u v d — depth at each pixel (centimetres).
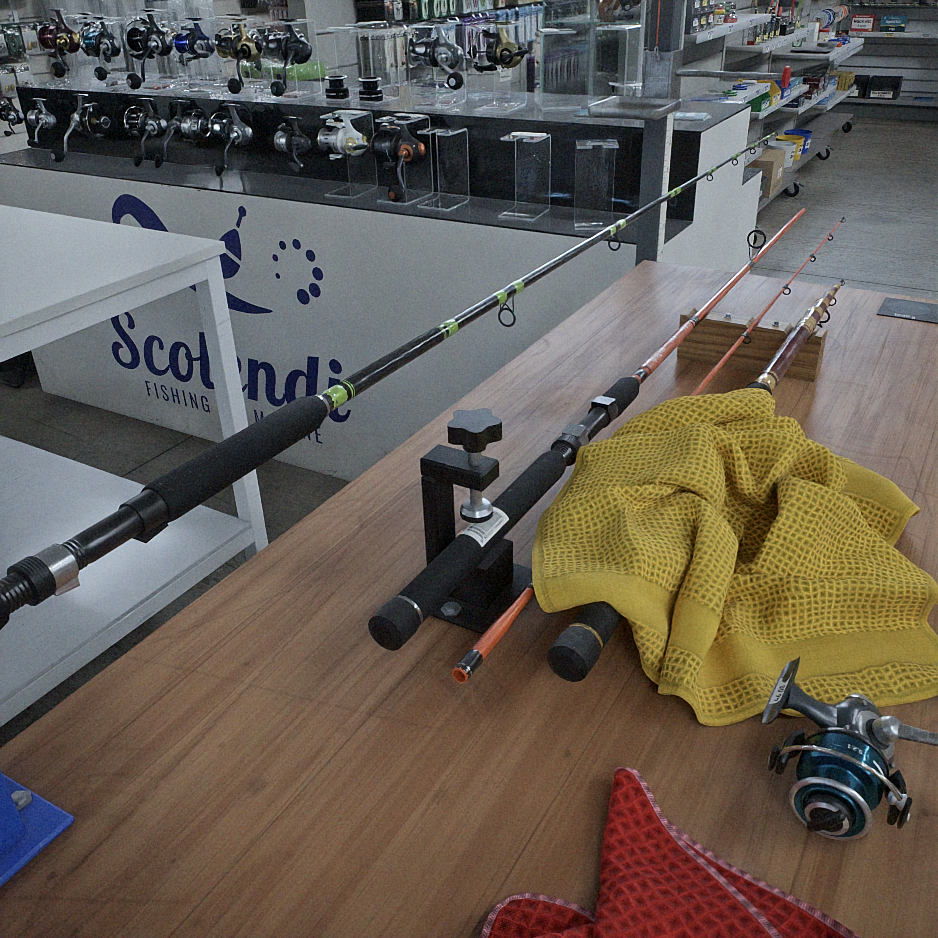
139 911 50.8
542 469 78.9
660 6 148.4
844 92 664.7
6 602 51.1
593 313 129.3
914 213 500.5
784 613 68.5
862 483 82.1
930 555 77.4
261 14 685.6
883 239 460.3
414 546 80.8
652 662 63.8
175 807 56.9
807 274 416.8
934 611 71.0
